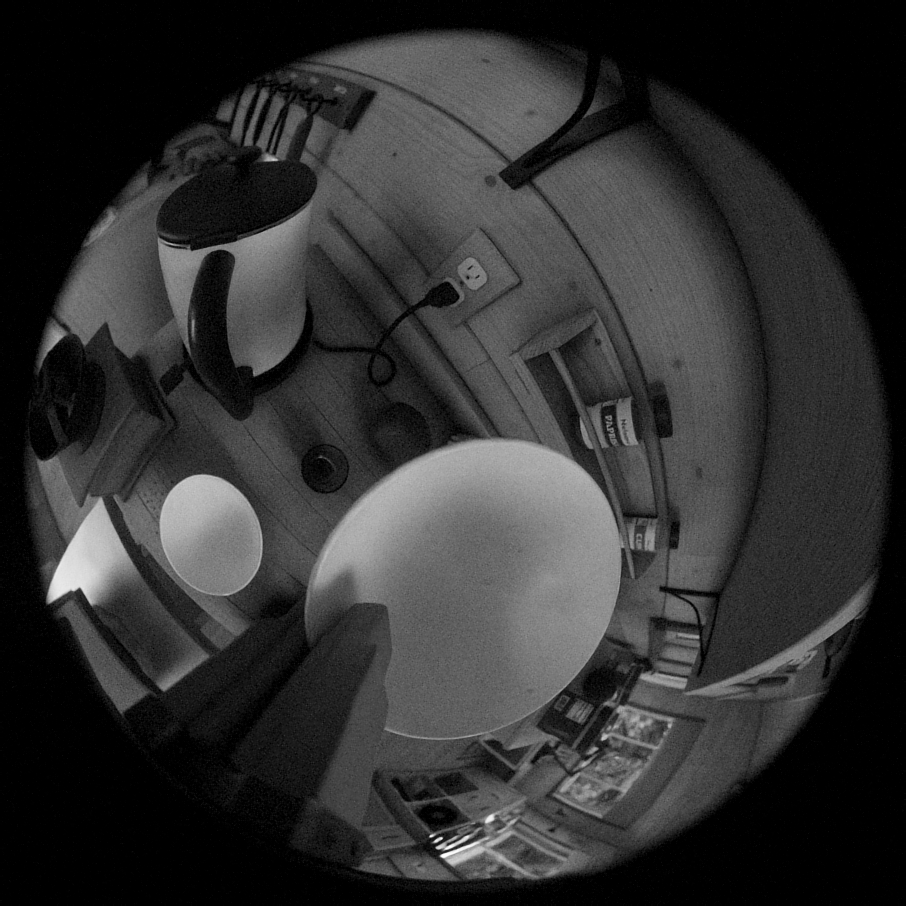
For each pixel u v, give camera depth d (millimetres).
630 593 478
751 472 145
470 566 118
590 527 97
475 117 66
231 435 208
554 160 83
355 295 303
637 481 262
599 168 74
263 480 232
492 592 119
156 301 239
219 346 78
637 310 152
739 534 189
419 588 107
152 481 135
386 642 67
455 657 98
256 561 182
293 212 74
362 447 310
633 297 146
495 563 121
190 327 60
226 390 105
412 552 106
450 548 115
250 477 222
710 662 158
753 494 152
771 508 99
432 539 111
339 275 285
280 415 247
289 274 124
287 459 251
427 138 97
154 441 133
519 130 69
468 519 115
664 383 179
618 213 99
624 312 161
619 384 203
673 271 106
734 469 163
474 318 264
